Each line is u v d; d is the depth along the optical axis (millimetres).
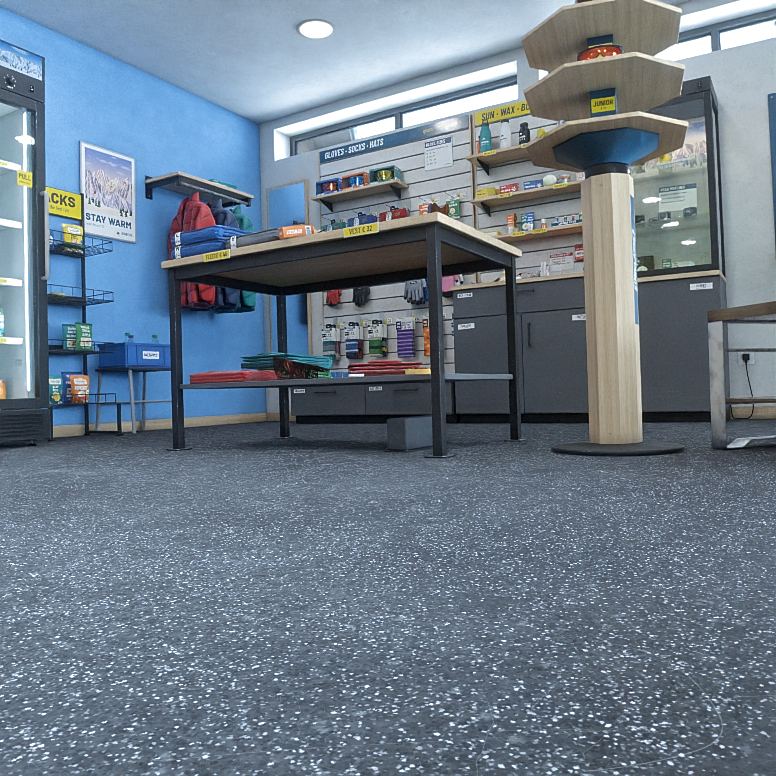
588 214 2245
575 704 462
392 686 501
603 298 2207
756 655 531
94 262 4342
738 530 984
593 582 751
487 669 527
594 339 2233
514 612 660
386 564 861
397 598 717
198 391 5070
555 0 3981
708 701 457
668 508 1180
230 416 5327
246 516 1231
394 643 588
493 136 4632
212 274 3010
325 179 5358
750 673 499
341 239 2402
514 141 4555
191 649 586
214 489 1601
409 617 655
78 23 4054
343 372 5007
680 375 3674
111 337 4437
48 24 4047
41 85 3363
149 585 791
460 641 588
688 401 3654
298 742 423
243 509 1308
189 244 2808
